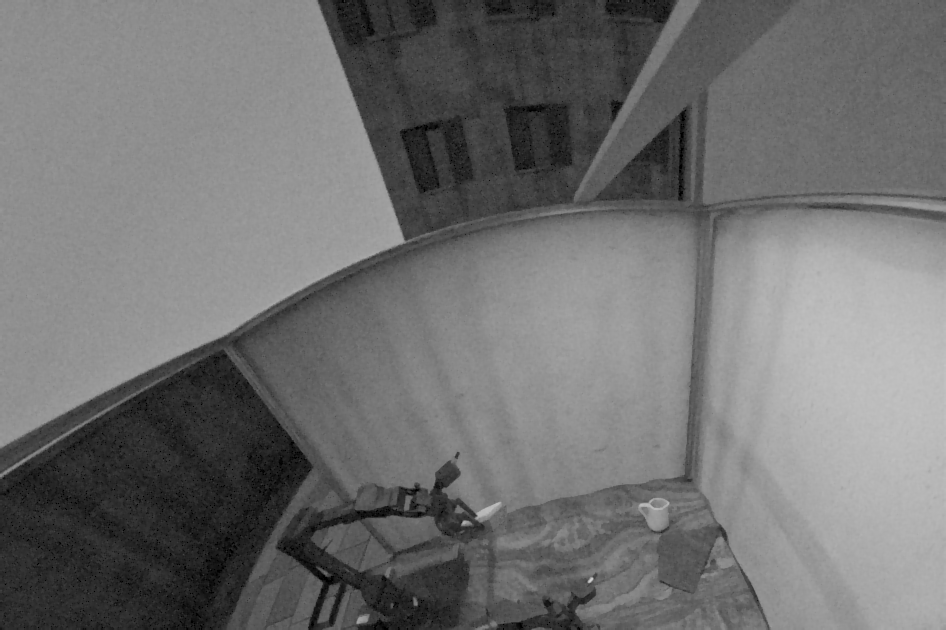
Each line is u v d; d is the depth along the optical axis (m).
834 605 0.568
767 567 0.806
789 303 0.383
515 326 0.568
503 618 0.572
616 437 0.955
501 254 0.409
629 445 0.989
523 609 0.601
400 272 0.353
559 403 0.792
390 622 0.745
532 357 0.654
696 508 1.075
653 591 0.912
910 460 0.314
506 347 0.606
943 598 0.325
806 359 0.415
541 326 0.589
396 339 0.470
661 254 0.499
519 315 0.548
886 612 0.440
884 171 0.176
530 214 0.344
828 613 0.593
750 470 0.729
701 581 0.930
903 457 0.322
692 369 0.789
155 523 1.315
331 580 2.085
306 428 0.511
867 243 0.211
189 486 1.679
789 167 0.286
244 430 2.371
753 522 0.799
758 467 0.687
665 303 0.615
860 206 0.176
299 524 0.439
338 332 0.384
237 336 0.247
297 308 0.293
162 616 1.432
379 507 0.477
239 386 2.099
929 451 0.284
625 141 0.119
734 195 0.452
